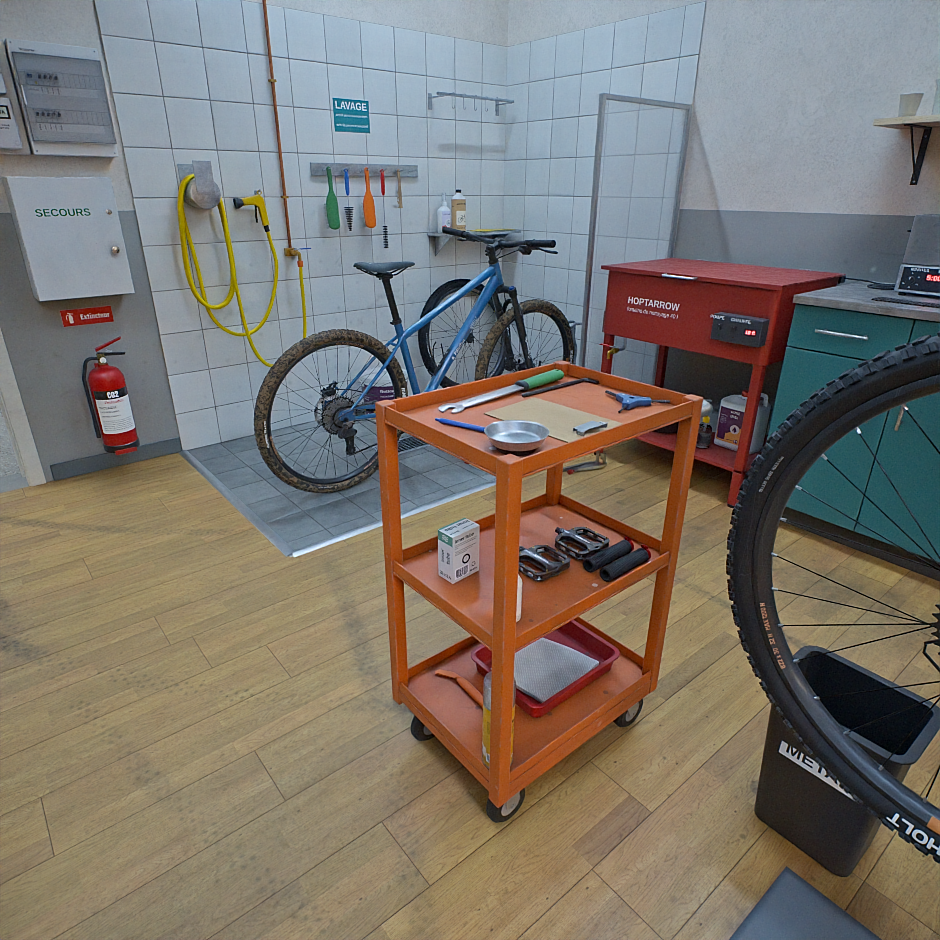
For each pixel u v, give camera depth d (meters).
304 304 3.295
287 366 2.451
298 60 3.016
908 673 1.779
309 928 1.164
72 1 2.446
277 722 1.611
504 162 3.957
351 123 3.270
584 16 3.279
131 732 1.581
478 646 1.623
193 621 1.985
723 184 2.946
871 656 1.843
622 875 1.255
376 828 1.346
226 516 2.618
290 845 1.310
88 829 1.342
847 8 2.411
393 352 2.714
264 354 3.372
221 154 2.936
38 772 1.473
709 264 2.902
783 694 0.959
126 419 2.897
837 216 2.617
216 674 1.770
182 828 1.345
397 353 3.906
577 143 3.503
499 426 1.103
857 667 1.280
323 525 2.551
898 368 0.727
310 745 1.545
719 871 1.262
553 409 1.257
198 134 2.851
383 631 1.942
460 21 3.481
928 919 1.180
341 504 2.720
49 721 1.613
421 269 3.822
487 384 1.373
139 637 1.914
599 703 1.445
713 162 2.956
